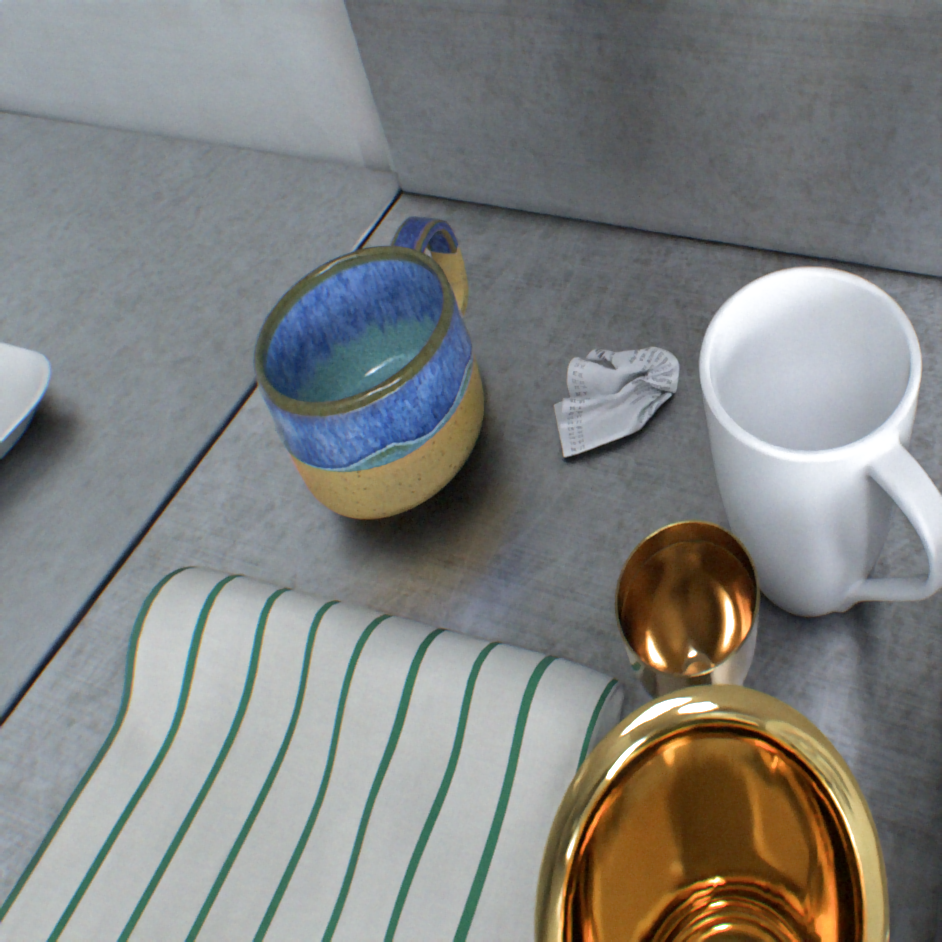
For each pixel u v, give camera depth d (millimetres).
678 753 250
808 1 441
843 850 225
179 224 620
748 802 265
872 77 453
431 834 331
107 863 339
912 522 293
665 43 481
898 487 296
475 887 320
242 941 319
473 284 549
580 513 431
